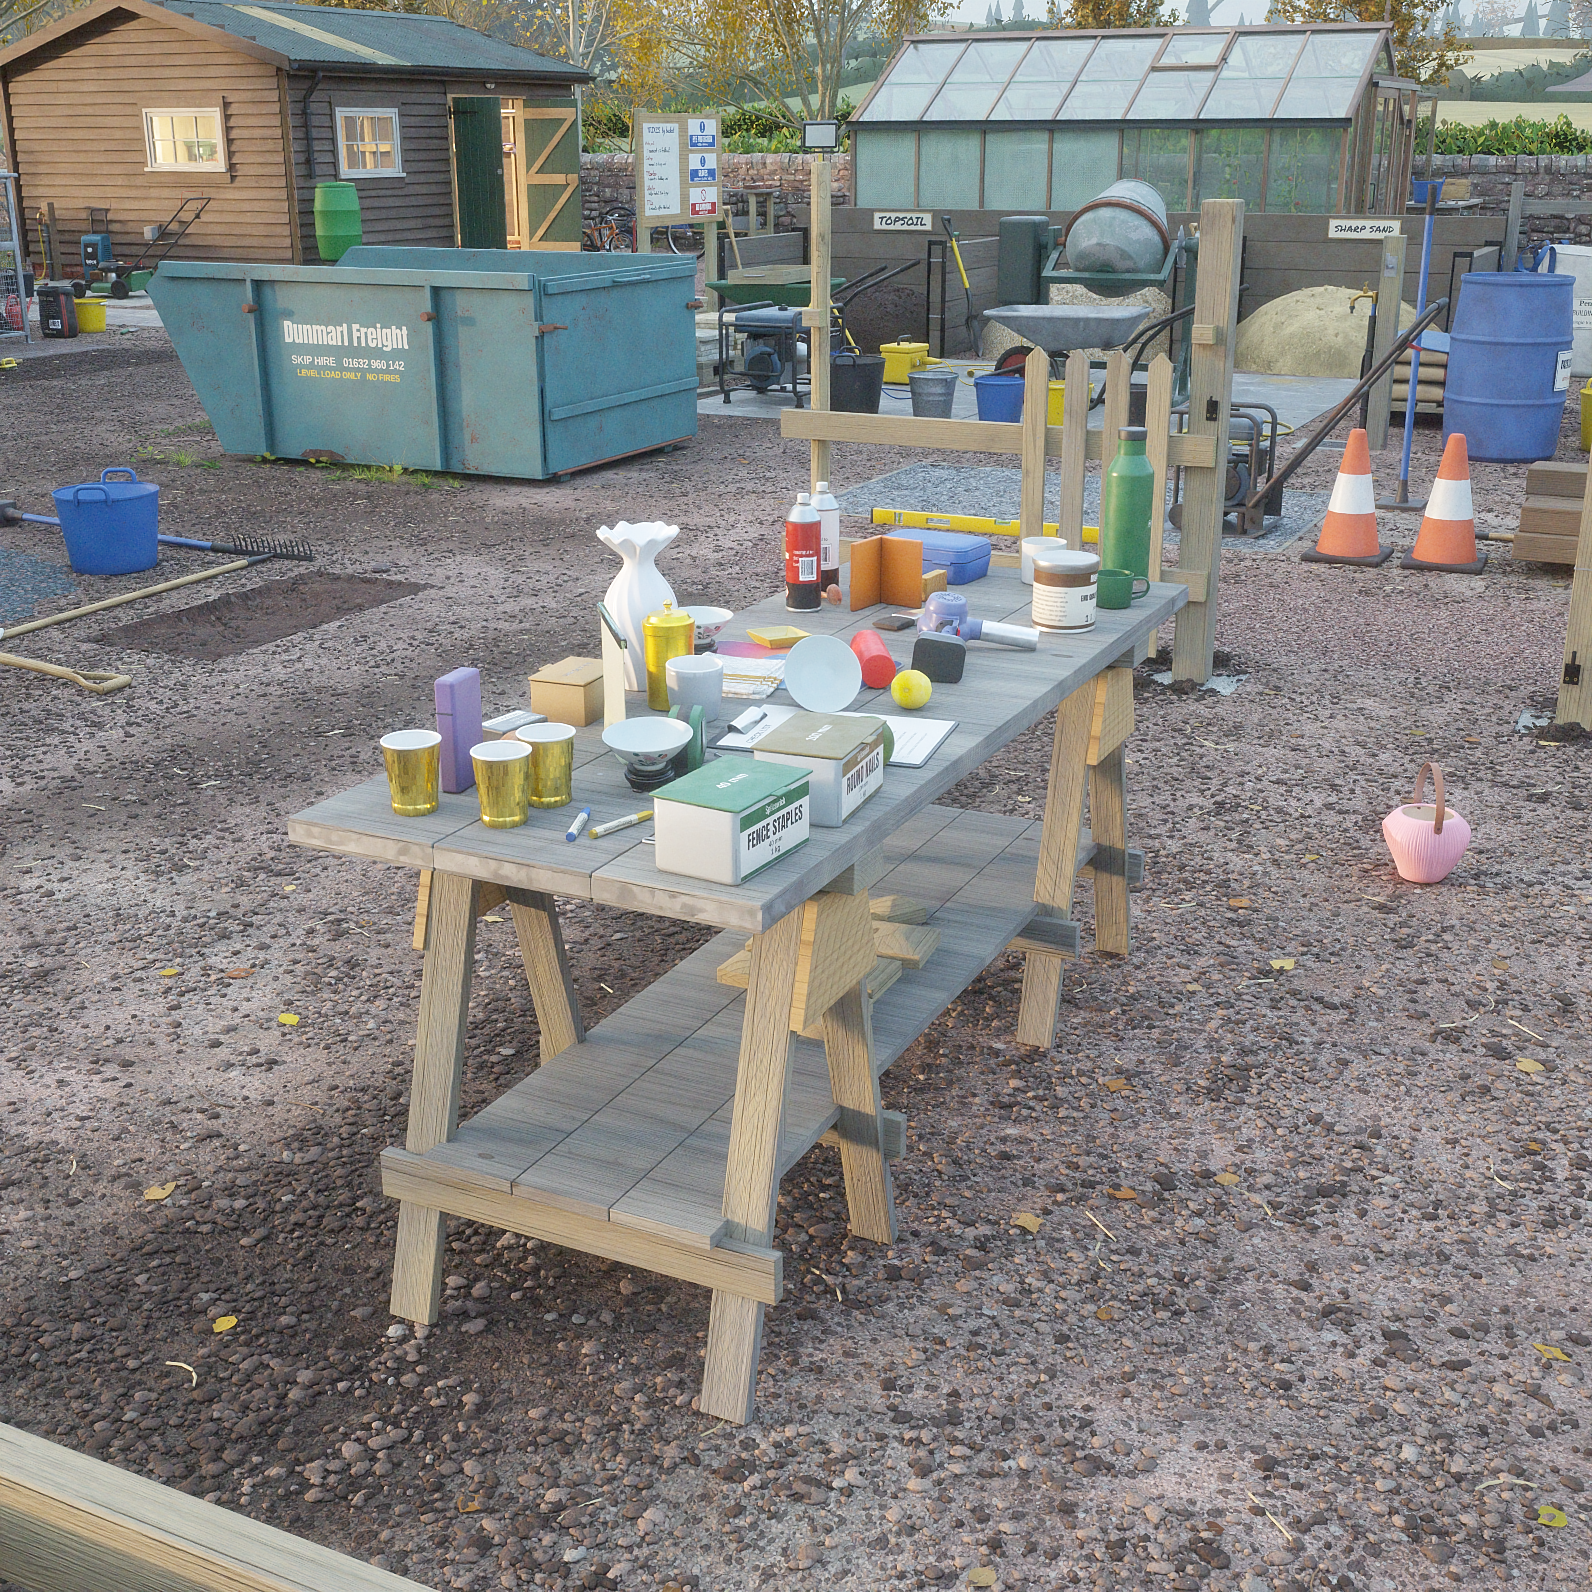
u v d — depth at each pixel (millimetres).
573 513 8460
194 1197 3024
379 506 8654
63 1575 1184
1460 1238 2904
